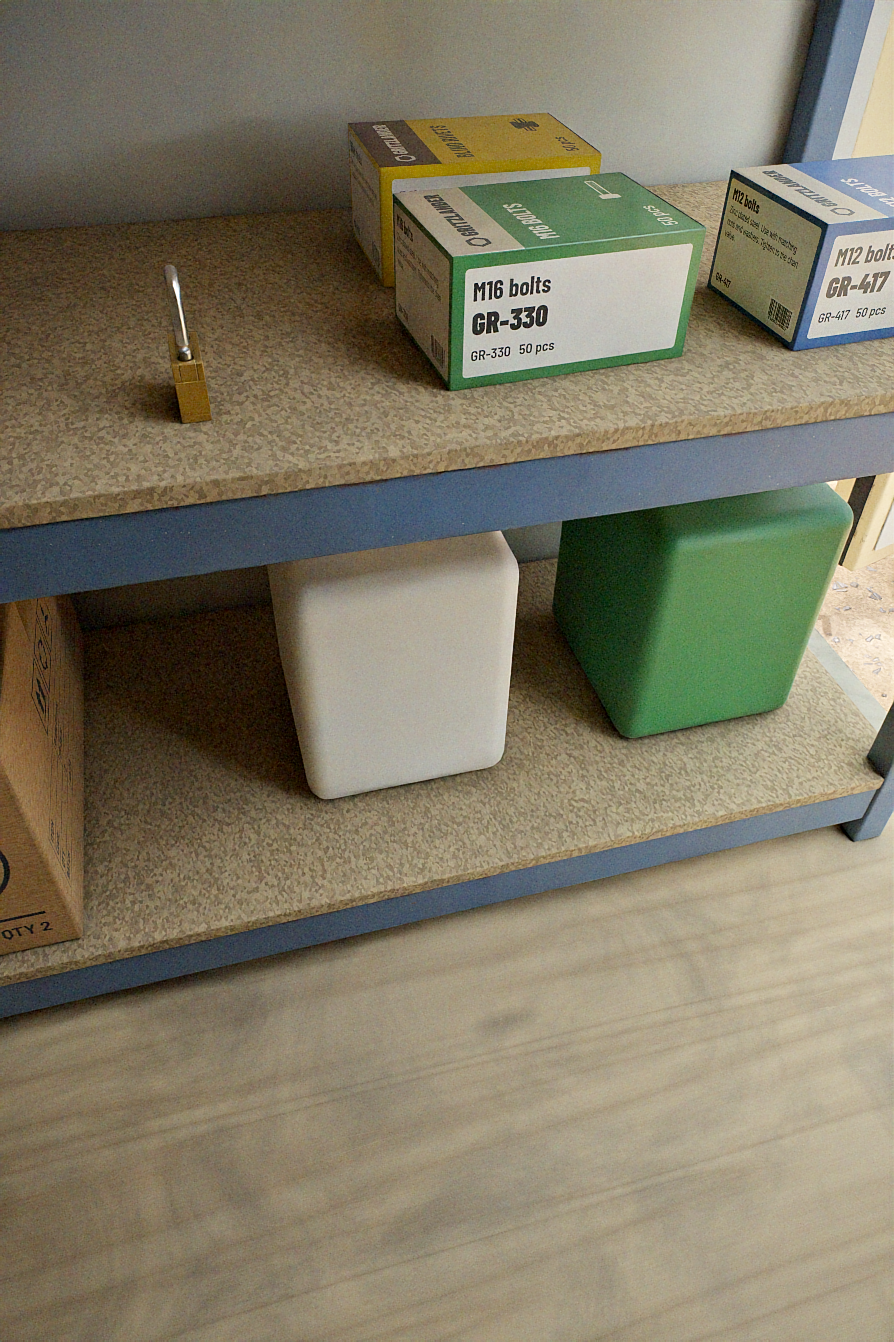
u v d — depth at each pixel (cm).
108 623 111.1
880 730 94.9
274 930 84.8
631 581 87.7
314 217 84.2
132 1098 81.7
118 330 66.6
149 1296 71.1
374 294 72.1
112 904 83.5
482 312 58.0
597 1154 79.0
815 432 62.7
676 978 90.8
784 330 66.4
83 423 57.1
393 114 83.1
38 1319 70.0
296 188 85.0
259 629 110.6
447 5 78.8
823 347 66.7
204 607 113.2
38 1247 73.4
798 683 105.6
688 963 91.9
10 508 50.9
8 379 61.0
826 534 84.7
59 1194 76.1
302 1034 86.1
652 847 92.7
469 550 78.5
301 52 78.2
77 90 75.9
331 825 90.2
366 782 90.6
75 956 79.8
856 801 97.4
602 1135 80.1
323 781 89.0
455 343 58.7
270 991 89.0
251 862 86.9
